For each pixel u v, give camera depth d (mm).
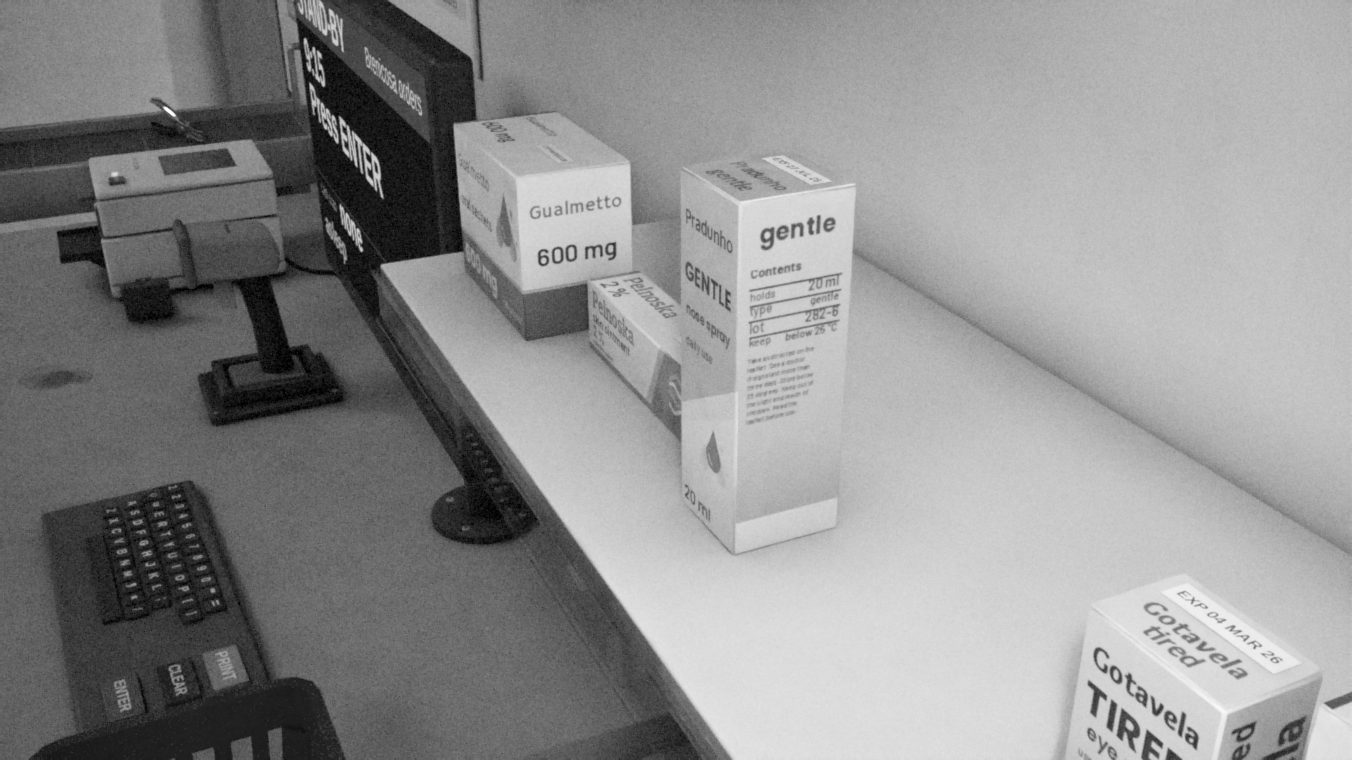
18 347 1579
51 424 1403
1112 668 291
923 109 648
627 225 618
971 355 604
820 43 724
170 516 1210
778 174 427
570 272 615
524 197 591
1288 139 455
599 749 917
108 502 1233
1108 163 537
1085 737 305
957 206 637
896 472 510
